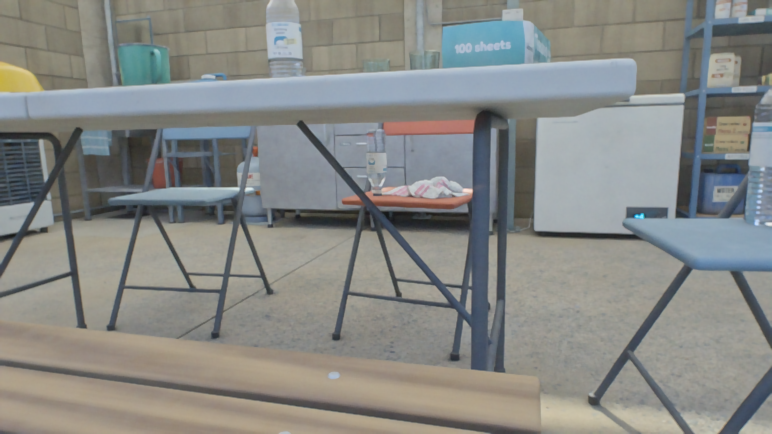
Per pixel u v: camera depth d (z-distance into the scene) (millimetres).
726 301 1953
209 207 4420
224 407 406
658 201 2983
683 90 3315
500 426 376
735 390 1290
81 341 546
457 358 1489
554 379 1367
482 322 734
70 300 2133
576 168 3075
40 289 2302
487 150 692
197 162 4676
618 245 2940
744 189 1101
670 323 1743
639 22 3510
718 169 3117
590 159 3044
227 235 3490
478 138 691
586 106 736
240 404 410
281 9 4193
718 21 2849
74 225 4039
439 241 3152
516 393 418
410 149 3285
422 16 3777
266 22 4254
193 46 4474
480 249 715
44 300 2141
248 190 1956
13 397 429
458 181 3275
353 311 1928
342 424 378
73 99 779
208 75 3991
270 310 1959
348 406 409
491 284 2235
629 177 3003
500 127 1006
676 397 1262
